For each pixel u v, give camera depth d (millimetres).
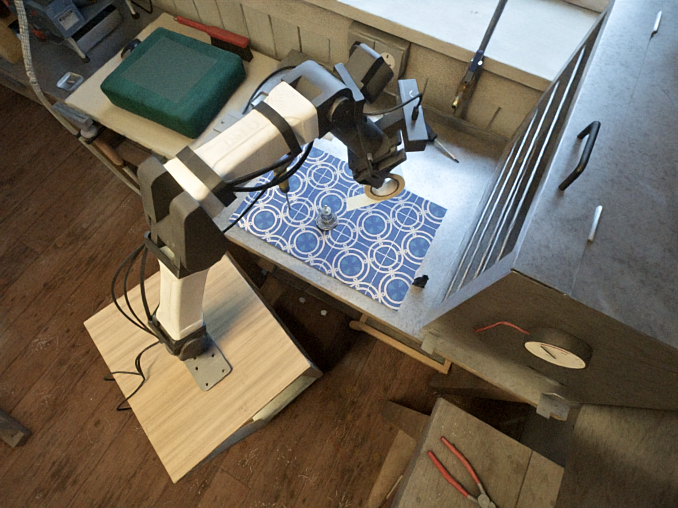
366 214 867
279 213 866
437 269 818
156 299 748
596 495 519
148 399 674
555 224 387
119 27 1218
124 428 1443
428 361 1315
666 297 360
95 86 1100
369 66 445
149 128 1039
